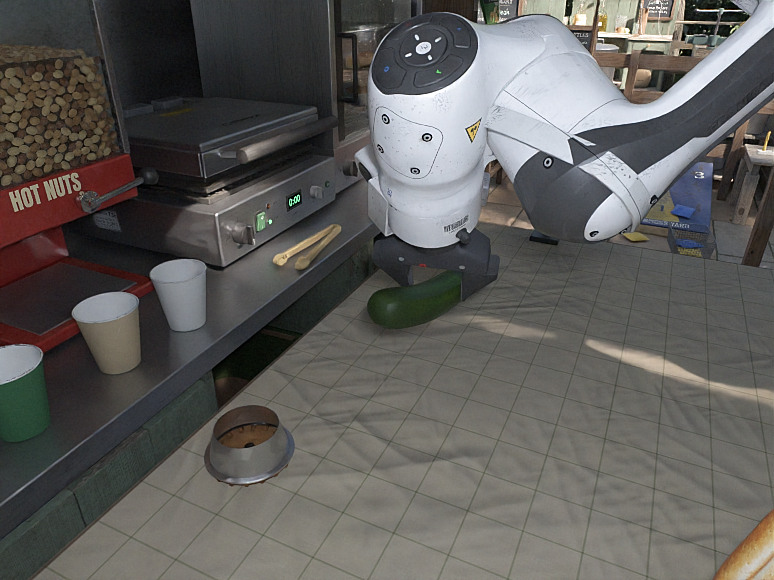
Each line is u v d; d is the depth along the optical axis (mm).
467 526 584
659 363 839
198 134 1033
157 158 1026
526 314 962
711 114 353
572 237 395
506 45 382
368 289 1037
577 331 916
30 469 632
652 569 543
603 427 717
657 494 623
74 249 1154
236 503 608
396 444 688
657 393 777
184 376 811
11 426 654
